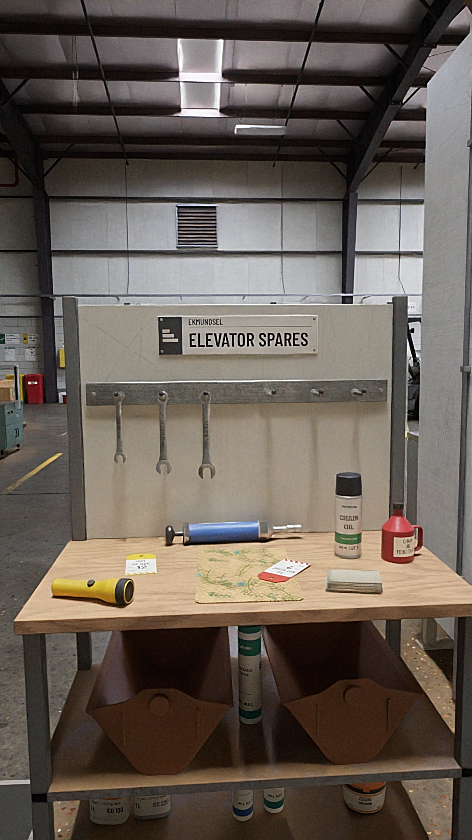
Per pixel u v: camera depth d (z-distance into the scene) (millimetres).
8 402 8403
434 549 2582
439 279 2480
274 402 1597
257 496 1632
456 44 12586
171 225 18207
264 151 17923
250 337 1580
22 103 14988
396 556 1400
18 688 2498
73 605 1183
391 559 1406
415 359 12624
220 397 1585
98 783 1199
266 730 1363
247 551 1491
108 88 14293
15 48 12711
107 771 1234
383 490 1656
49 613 1147
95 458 1590
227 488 1624
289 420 1615
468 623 1200
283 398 1598
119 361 1566
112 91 14416
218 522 1633
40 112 15097
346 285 18236
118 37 12479
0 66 13445
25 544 4426
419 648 2805
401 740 1324
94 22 12000
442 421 2474
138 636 1598
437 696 2411
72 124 15930
